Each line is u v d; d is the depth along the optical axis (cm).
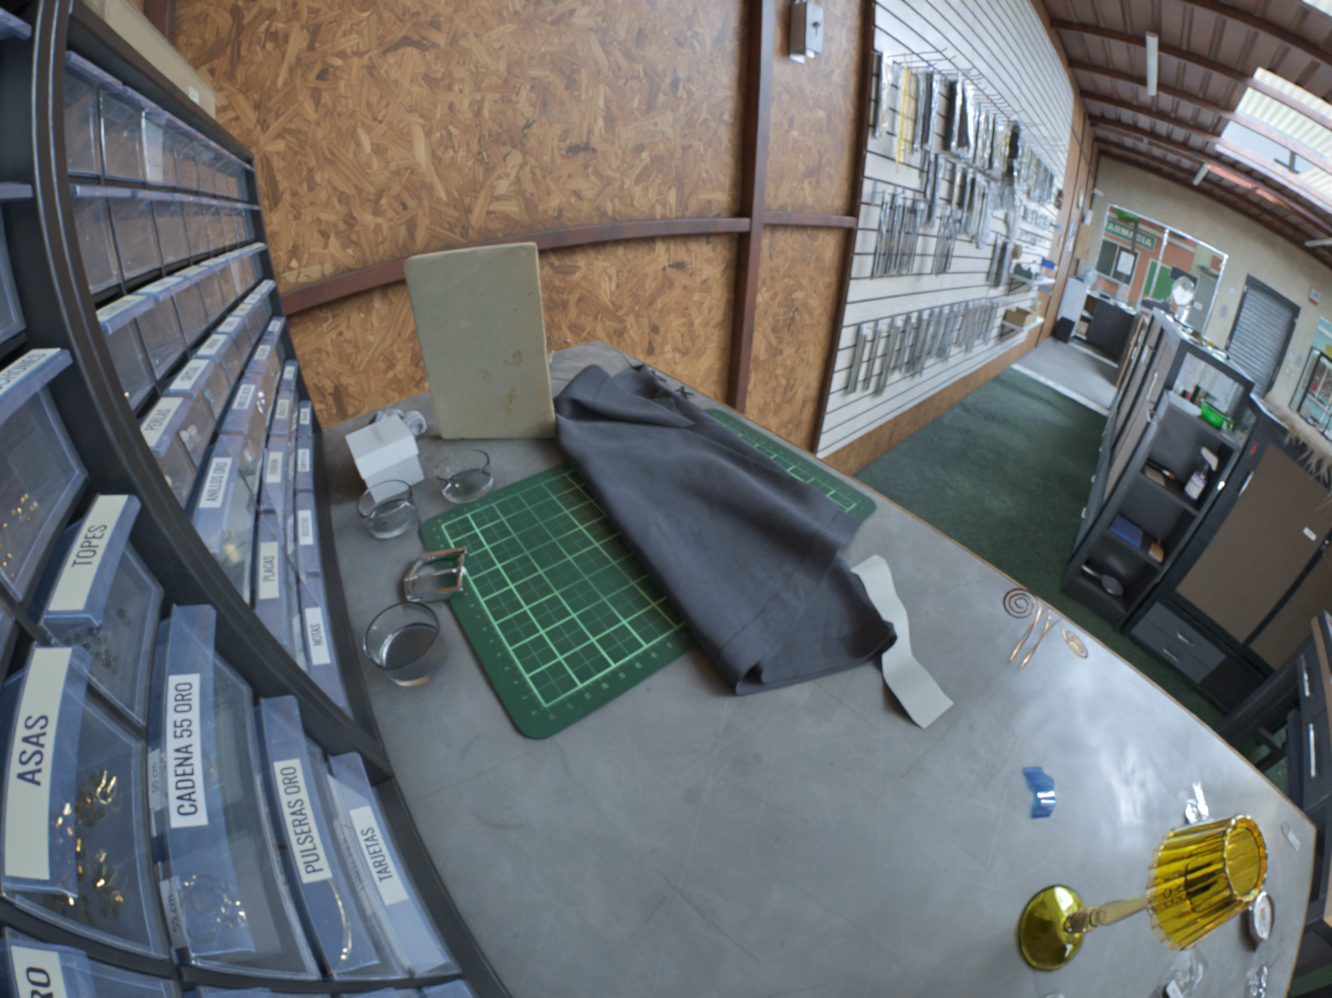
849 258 122.5
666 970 14.1
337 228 49.3
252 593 22.2
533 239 66.9
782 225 103.1
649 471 43.3
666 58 63.0
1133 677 24.0
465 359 44.2
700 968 14.1
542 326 42.5
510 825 19.7
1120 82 162.7
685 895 17.3
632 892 17.4
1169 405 92.6
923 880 16.6
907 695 25.5
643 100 66.2
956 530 177.9
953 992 11.0
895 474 210.0
